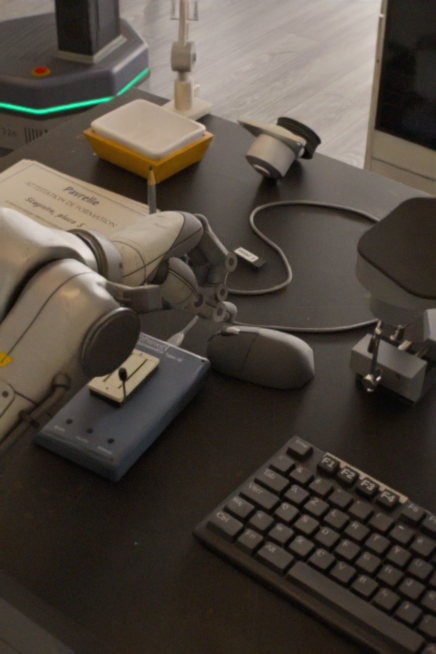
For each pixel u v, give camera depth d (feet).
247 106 9.351
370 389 2.695
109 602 2.270
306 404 2.795
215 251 2.662
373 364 2.651
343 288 3.213
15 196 3.624
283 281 3.239
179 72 3.994
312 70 10.008
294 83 9.759
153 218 2.571
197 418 2.749
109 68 8.162
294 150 3.631
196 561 2.368
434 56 2.777
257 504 2.437
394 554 2.308
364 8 11.418
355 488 2.482
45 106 8.087
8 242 2.069
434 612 2.181
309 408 2.783
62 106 8.150
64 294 1.987
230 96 9.515
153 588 2.304
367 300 3.165
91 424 2.600
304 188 3.688
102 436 2.567
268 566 2.303
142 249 2.421
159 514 2.481
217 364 2.879
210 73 9.922
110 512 2.484
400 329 2.586
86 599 2.275
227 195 3.644
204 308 2.662
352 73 9.970
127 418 2.619
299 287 3.215
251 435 2.700
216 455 2.641
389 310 2.558
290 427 2.724
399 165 3.080
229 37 10.656
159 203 3.599
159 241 2.463
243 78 9.835
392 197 3.648
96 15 8.053
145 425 2.600
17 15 11.216
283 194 3.653
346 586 2.252
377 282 2.485
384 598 2.210
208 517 2.426
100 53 8.295
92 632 2.204
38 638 2.808
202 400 2.805
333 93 9.597
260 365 2.822
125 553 2.384
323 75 9.918
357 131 8.991
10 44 8.580
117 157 3.740
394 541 2.351
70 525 2.449
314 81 9.803
